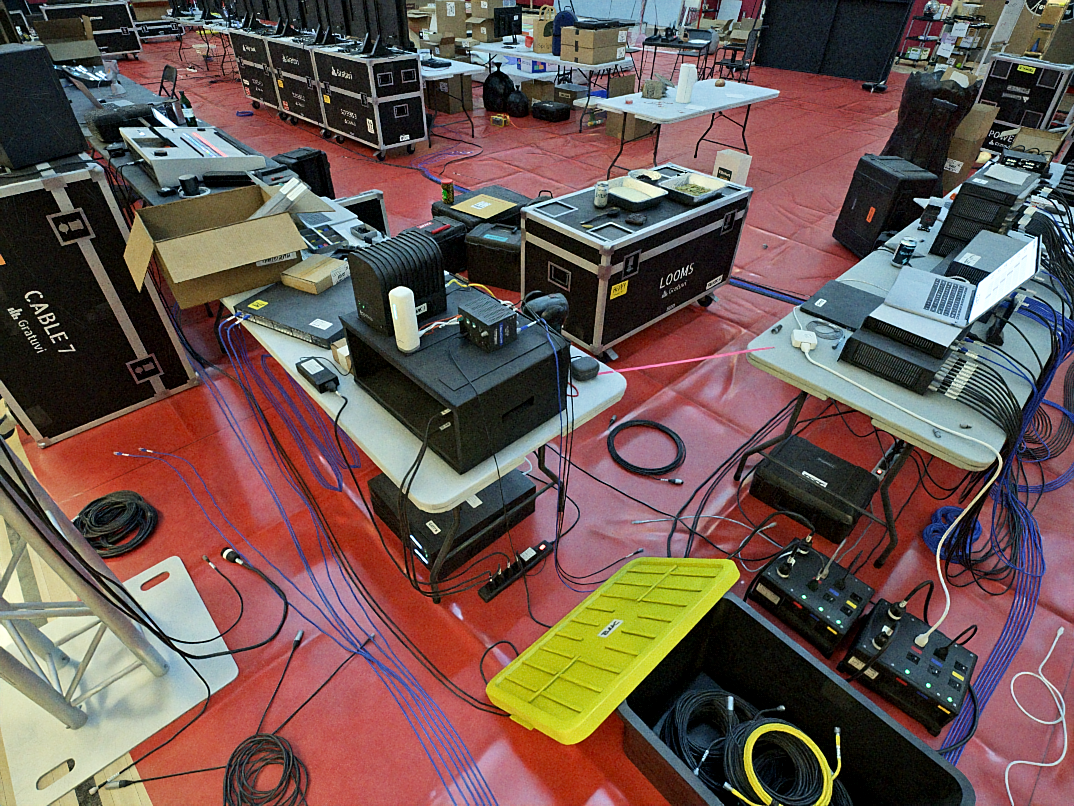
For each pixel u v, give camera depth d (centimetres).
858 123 736.4
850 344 177.6
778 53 1050.6
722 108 469.3
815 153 620.9
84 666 152.2
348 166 555.7
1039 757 157.4
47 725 159.2
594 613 181.1
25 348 224.8
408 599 194.9
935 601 196.6
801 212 481.1
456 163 566.5
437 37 700.1
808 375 175.7
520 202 398.0
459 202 397.1
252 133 647.6
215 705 166.2
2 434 240.6
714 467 246.0
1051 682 174.2
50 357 232.7
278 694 169.3
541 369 141.6
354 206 359.3
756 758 144.3
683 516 224.9
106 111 360.4
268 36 623.6
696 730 163.2
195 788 149.3
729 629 161.7
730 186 312.7
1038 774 154.0
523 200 402.0
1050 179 339.0
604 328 278.4
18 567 200.6
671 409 275.8
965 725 164.0
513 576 199.3
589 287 267.5
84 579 133.4
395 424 155.1
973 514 178.1
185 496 228.3
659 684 157.0
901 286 191.2
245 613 189.4
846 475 220.7
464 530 196.6
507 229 359.8
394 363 139.8
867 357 175.4
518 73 827.9
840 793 139.1
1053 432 267.1
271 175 313.1
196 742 158.2
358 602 193.1
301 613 189.6
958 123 481.9
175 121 394.4
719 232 308.6
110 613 148.5
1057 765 155.7
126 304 243.4
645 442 257.5
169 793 148.2
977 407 164.9
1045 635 186.6
